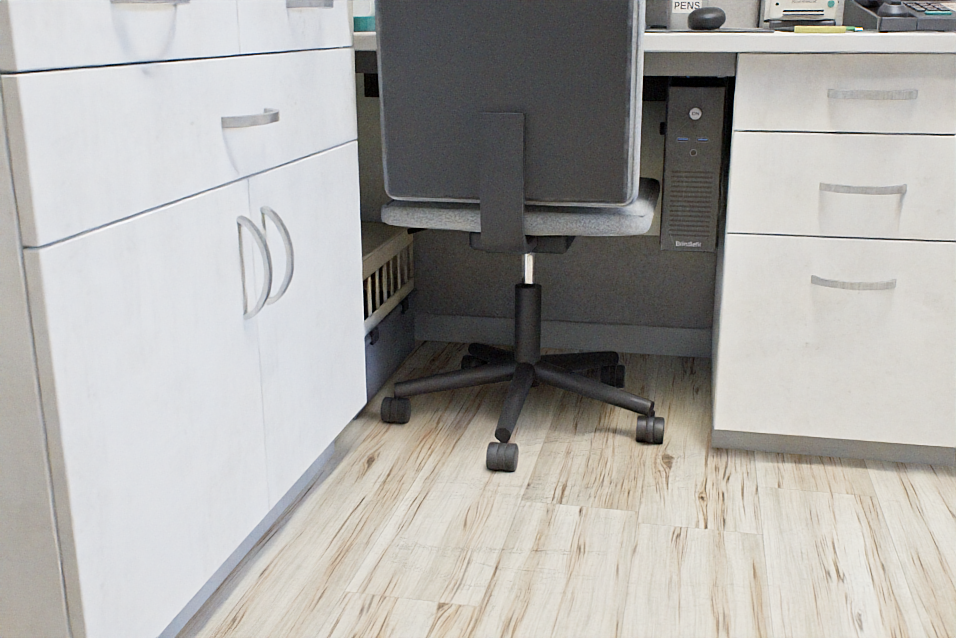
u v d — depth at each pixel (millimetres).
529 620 1369
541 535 1595
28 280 920
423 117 1674
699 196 1810
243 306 1328
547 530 1610
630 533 1600
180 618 1346
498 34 1601
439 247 2496
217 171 1235
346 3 1640
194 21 1158
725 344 1796
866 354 1750
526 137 1650
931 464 1843
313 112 1528
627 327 2446
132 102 1042
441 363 2393
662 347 2442
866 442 1857
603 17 1560
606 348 2471
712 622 1364
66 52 930
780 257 1735
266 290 1311
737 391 1814
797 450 1888
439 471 1821
